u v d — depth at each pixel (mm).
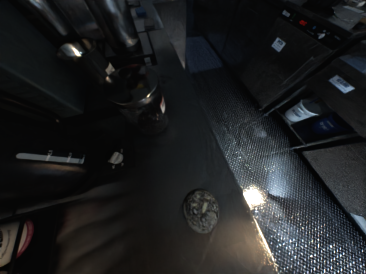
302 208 956
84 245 221
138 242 222
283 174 1082
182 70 454
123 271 204
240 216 237
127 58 459
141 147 311
